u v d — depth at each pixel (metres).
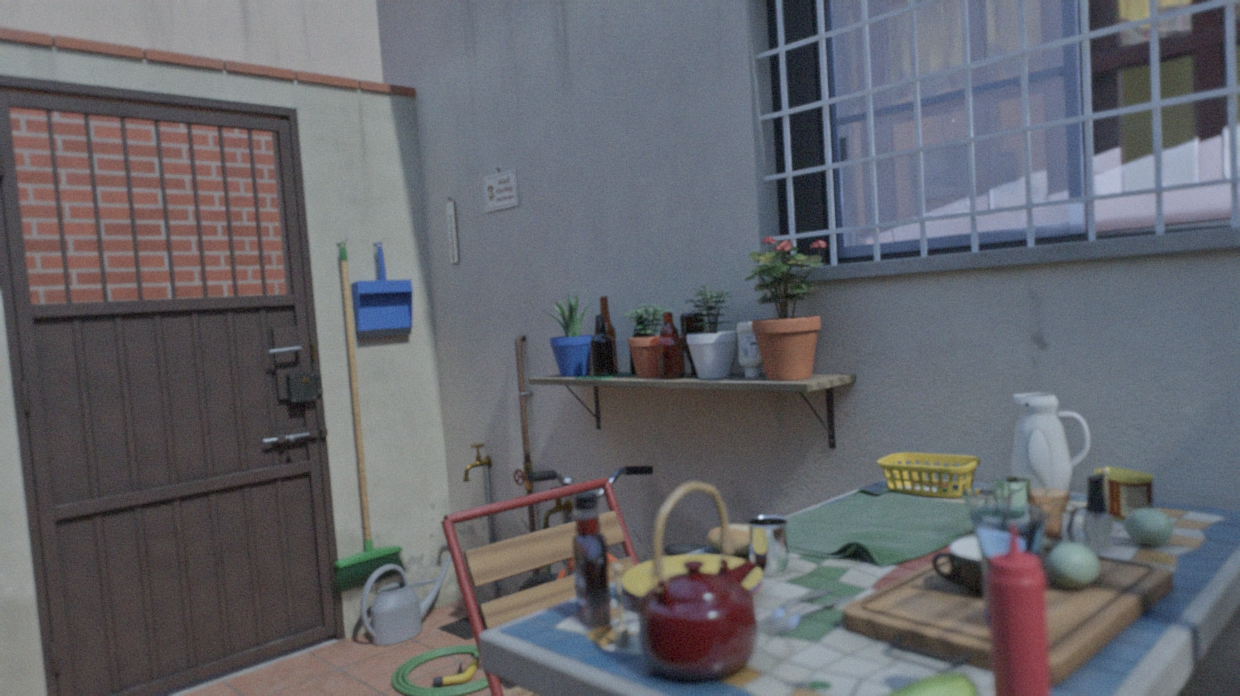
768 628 1.144
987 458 1.926
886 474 1.868
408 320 3.410
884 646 1.074
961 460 1.870
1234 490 1.597
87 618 2.670
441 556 3.541
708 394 2.498
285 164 3.096
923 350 2.011
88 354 2.676
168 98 2.824
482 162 3.184
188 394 2.880
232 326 2.976
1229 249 1.569
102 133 3.777
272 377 3.079
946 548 1.454
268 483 3.067
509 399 3.199
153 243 3.918
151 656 2.791
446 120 3.326
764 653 1.077
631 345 2.447
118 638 2.729
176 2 4.131
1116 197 1.725
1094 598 1.110
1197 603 1.146
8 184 2.518
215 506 2.933
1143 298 1.675
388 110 3.383
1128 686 0.930
